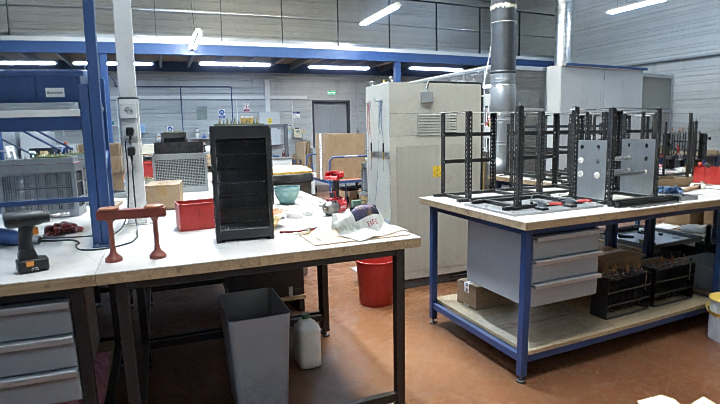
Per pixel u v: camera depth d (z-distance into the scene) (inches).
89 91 72.90
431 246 124.53
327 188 439.10
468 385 95.96
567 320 110.07
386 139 149.14
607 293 108.52
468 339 117.35
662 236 190.25
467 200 114.98
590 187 110.90
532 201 101.45
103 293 156.68
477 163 160.40
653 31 379.74
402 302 80.82
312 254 71.55
